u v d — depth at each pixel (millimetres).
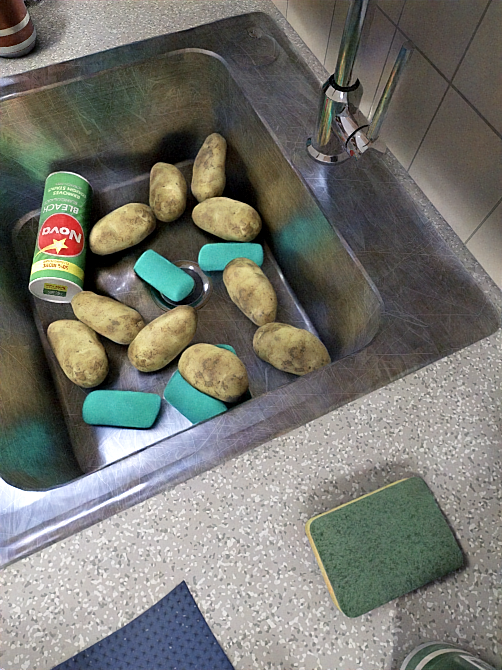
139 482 338
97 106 565
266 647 299
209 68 571
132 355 522
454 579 319
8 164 578
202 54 559
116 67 538
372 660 298
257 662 296
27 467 388
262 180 569
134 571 316
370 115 500
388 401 373
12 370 448
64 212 577
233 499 338
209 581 315
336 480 345
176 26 576
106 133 602
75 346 518
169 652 296
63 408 533
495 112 351
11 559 315
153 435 523
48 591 310
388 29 423
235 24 577
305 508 336
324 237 470
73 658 293
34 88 518
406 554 296
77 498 333
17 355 477
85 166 630
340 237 442
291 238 551
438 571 293
